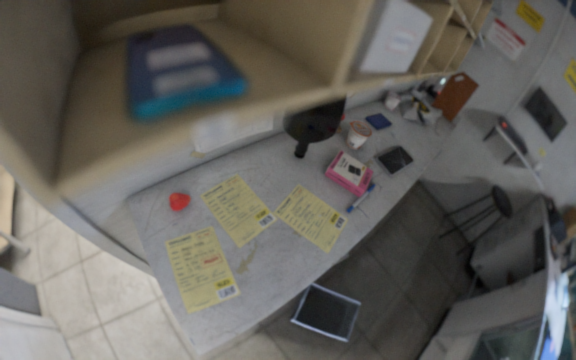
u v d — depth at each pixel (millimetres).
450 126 937
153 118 103
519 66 711
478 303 818
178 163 444
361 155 615
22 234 828
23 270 689
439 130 861
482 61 969
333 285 1206
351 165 533
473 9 217
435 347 863
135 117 98
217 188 462
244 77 127
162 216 398
